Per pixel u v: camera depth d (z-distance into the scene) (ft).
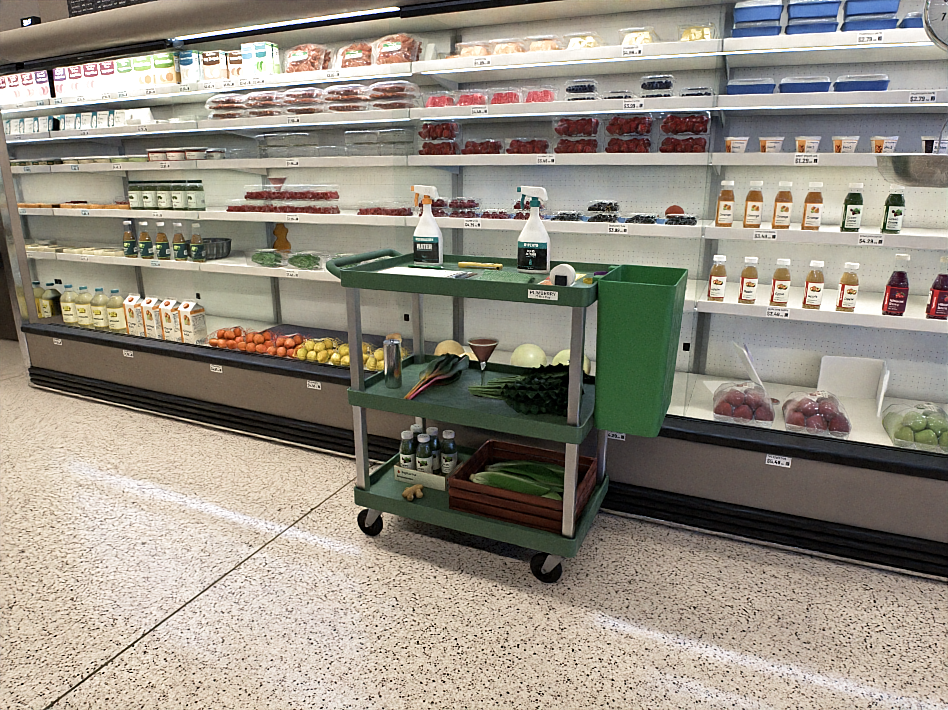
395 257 6.980
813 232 6.635
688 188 8.609
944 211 7.453
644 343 5.236
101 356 10.729
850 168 7.752
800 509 6.517
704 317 8.964
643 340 5.232
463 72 8.571
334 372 8.702
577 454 5.600
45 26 9.853
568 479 5.657
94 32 9.406
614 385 5.452
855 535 6.257
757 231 6.860
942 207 7.451
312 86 9.852
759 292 7.943
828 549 6.404
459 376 7.097
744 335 8.799
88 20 9.393
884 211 6.432
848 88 6.379
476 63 7.941
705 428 6.777
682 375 9.140
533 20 8.876
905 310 6.913
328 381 8.620
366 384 6.727
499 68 8.242
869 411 7.723
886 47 6.517
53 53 10.188
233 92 10.442
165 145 12.372
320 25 8.876
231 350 10.070
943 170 4.842
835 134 7.725
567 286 5.161
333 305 11.648
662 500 7.030
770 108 7.174
